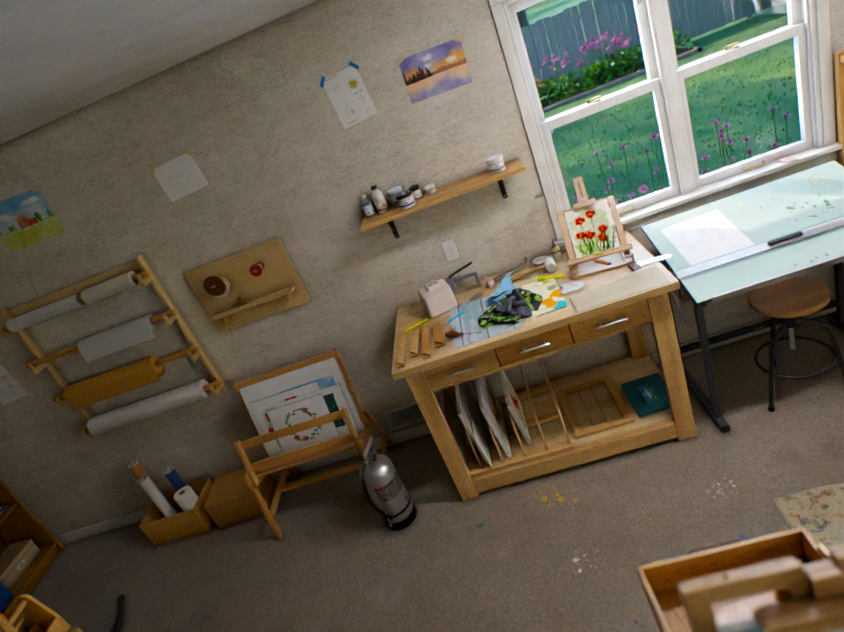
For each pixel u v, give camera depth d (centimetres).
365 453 279.0
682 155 277.4
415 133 272.1
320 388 317.4
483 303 279.6
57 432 355.5
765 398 278.6
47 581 369.0
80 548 387.7
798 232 238.9
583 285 255.8
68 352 315.5
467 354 248.7
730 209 266.5
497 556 257.3
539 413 313.1
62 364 332.6
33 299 313.4
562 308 247.7
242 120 269.8
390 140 273.7
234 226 293.7
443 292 283.4
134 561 353.1
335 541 303.4
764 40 256.1
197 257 301.7
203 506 352.7
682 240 263.3
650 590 129.9
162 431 354.7
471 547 266.9
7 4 91.4
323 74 260.4
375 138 273.3
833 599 74.8
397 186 280.9
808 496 227.0
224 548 332.1
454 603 244.7
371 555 285.6
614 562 233.6
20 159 278.7
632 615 212.6
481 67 258.8
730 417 276.5
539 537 257.7
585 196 267.4
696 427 278.9
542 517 266.6
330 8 248.3
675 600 138.1
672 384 260.1
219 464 366.7
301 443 324.9
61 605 342.5
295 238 296.5
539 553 250.5
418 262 302.3
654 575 138.5
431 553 272.6
